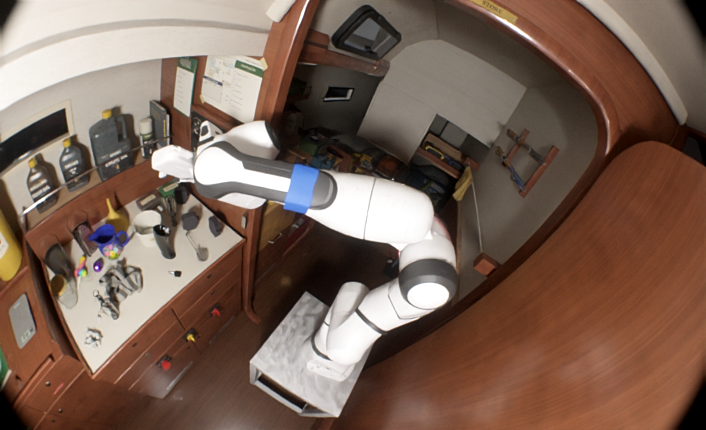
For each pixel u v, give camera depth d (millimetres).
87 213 545
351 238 2456
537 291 367
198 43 349
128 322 470
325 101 2269
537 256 426
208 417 834
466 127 1532
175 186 922
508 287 474
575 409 129
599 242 254
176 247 755
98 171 585
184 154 408
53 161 394
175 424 695
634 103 215
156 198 825
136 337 454
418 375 589
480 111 1434
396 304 471
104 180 614
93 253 529
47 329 192
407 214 352
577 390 148
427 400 458
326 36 706
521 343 324
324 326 672
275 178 331
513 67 1000
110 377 354
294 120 1666
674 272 77
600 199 285
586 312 218
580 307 236
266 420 971
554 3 224
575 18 215
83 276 442
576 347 200
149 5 193
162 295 602
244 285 1198
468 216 1288
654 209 142
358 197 358
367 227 365
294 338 816
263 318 1488
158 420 652
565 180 532
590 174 354
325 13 595
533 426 170
